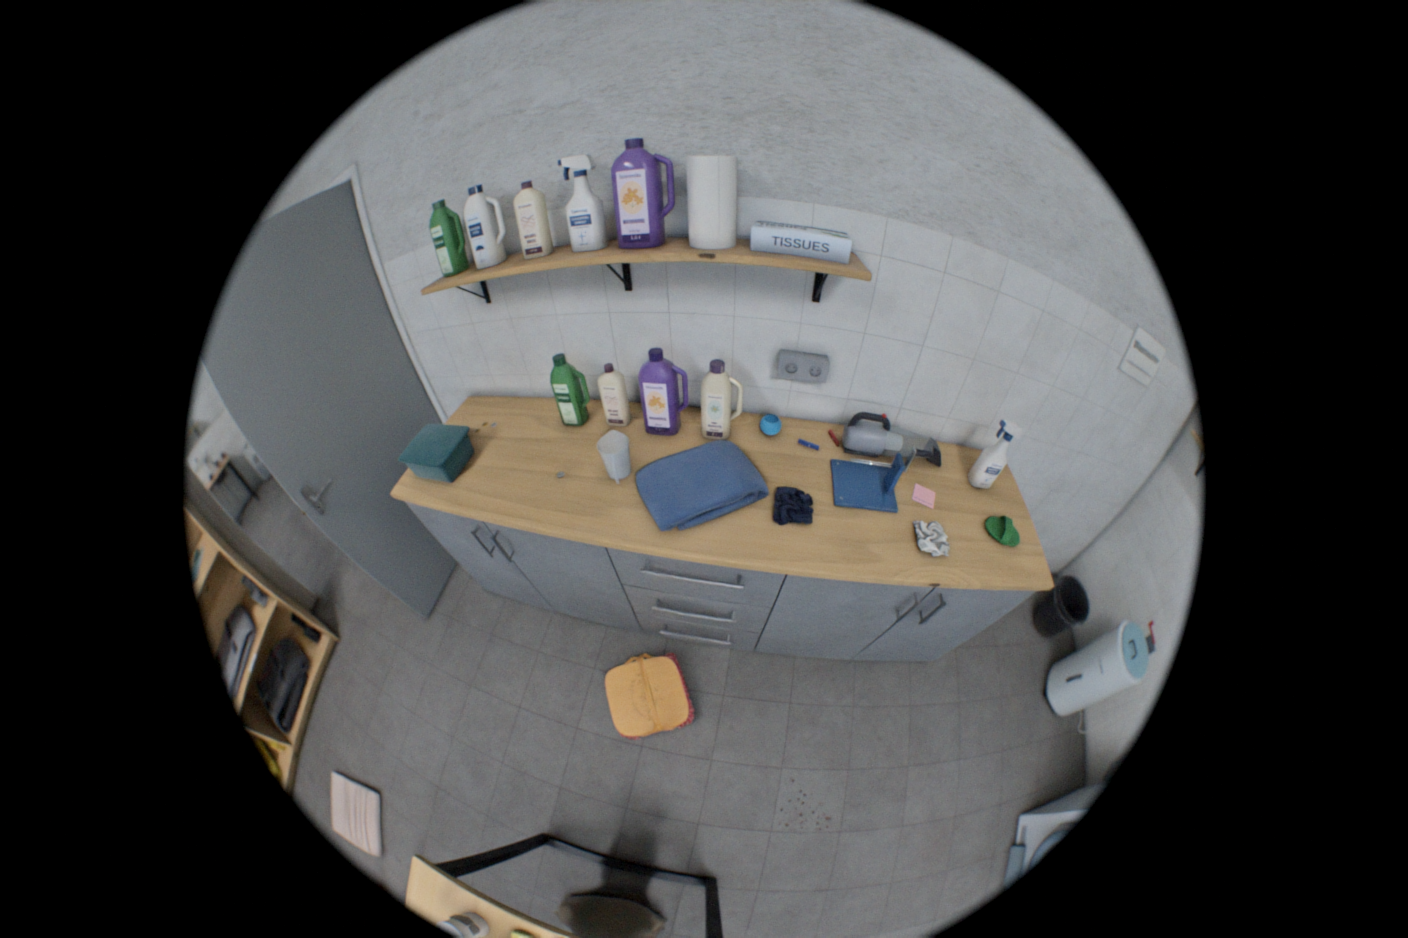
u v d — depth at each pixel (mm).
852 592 949
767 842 974
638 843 984
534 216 736
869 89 435
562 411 1208
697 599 1152
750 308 997
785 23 334
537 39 379
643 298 1030
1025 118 296
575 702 1410
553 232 885
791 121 563
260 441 635
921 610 981
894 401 1116
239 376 488
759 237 703
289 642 1196
